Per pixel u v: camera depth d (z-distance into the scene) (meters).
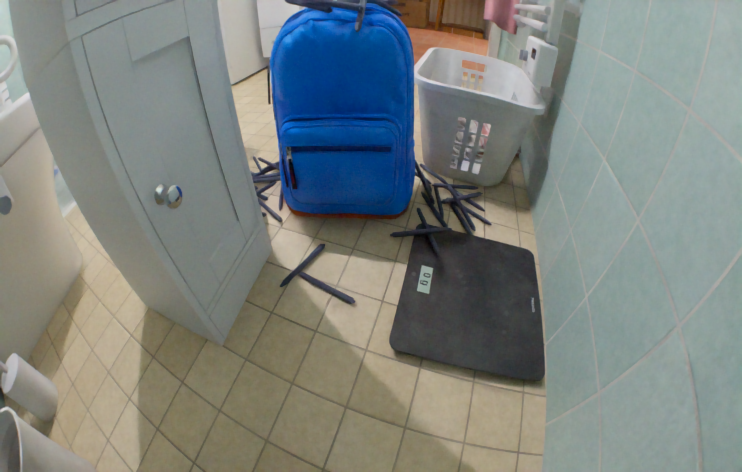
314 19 0.403
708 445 0.059
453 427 0.375
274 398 0.406
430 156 0.800
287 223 0.681
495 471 0.319
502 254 0.581
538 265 0.589
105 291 0.516
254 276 0.556
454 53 0.983
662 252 0.189
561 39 0.531
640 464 0.129
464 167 0.852
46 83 0.145
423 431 0.374
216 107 0.357
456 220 0.690
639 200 0.244
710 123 0.108
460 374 0.434
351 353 0.465
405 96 0.491
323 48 0.421
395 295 0.545
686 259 0.148
